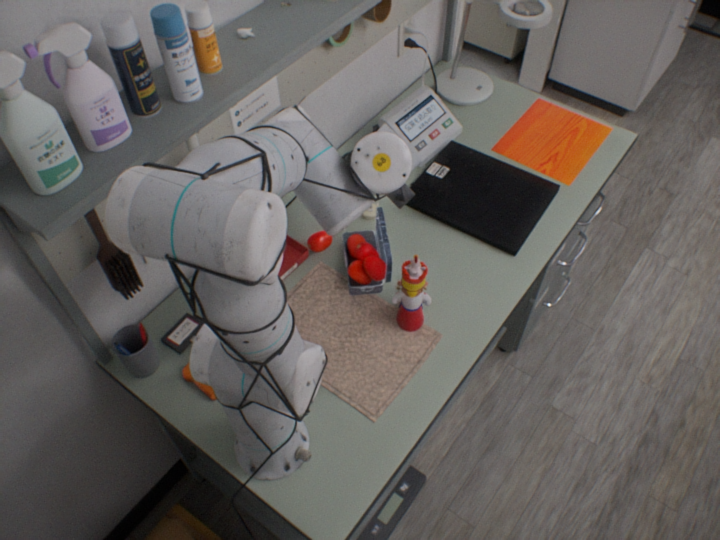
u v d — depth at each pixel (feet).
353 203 3.274
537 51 10.614
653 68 9.870
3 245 3.620
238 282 2.165
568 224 5.554
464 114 6.519
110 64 3.627
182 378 4.639
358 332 4.861
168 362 4.723
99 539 6.122
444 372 4.652
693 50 11.965
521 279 5.180
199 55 3.693
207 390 4.485
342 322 4.919
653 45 9.479
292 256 5.341
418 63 6.809
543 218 5.601
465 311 4.988
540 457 7.008
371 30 5.532
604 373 7.655
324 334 4.852
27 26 3.111
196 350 3.220
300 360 3.032
